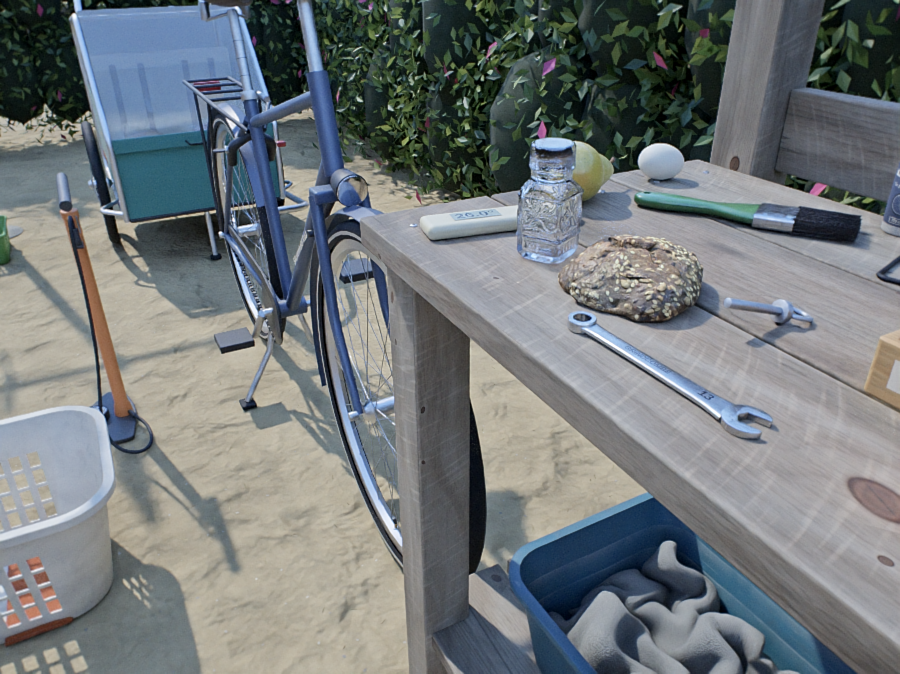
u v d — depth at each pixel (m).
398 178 3.946
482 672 0.940
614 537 0.999
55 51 4.480
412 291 0.740
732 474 0.390
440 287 0.624
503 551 1.495
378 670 1.252
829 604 0.321
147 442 1.844
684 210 0.764
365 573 1.448
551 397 0.498
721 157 0.932
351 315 2.472
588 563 0.989
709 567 0.993
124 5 4.609
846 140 0.817
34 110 4.604
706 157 2.059
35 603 1.286
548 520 1.575
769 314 0.535
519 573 0.893
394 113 3.857
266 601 1.390
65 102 4.658
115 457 1.789
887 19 1.549
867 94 1.661
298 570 1.458
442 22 2.942
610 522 0.985
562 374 0.484
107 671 1.259
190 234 3.207
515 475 1.717
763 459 0.401
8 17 4.396
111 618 1.359
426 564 0.928
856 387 0.469
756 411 0.433
